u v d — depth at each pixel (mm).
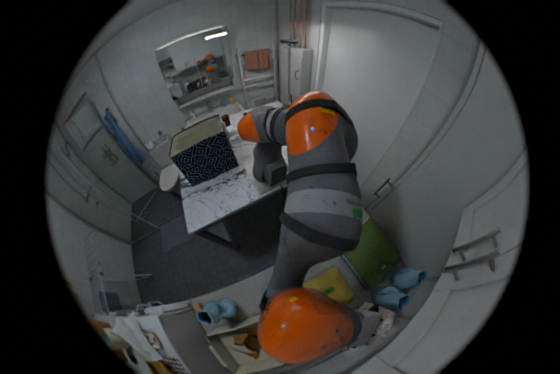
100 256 537
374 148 1102
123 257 983
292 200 207
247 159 1006
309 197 187
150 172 1652
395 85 638
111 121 683
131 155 1163
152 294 970
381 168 1034
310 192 190
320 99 213
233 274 1317
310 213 176
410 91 566
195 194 845
